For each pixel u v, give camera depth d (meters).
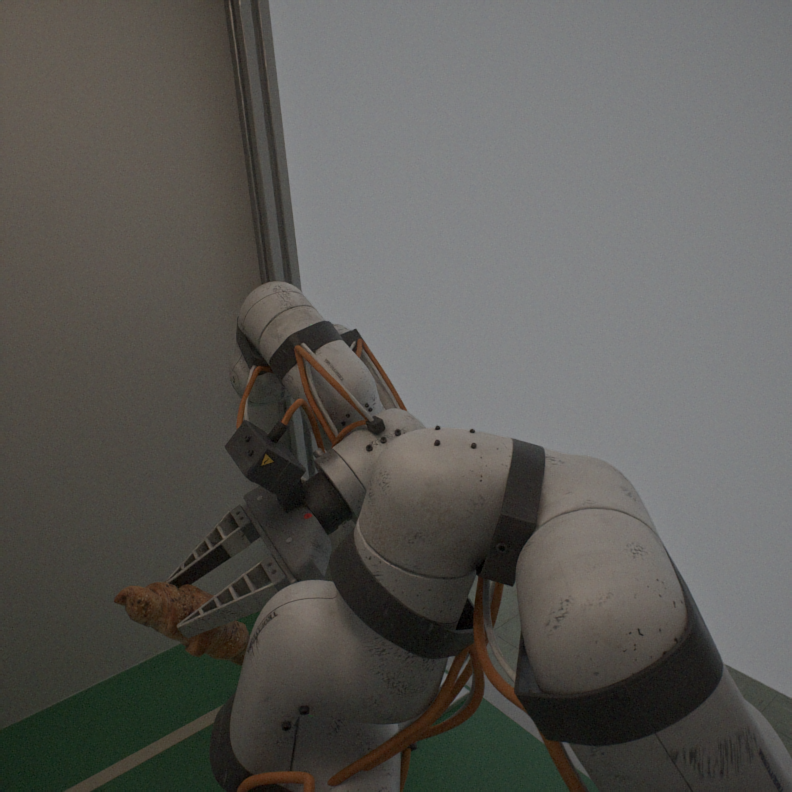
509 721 0.828
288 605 0.432
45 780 0.793
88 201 0.798
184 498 0.958
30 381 0.803
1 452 0.801
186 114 0.843
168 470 0.934
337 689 0.418
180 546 0.970
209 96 0.855
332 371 0.695
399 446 0.402
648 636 0.292
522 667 0.344
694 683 0.292
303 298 0.775
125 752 0.824
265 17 0.835
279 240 0.915
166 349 0.895
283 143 0.886
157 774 0.792
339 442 0.678
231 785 0.449
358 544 0.414
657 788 0.304
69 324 0.816
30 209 0.763
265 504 0.671
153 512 0.934
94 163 0.793
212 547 0.665
